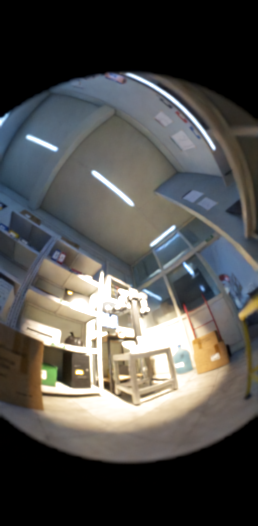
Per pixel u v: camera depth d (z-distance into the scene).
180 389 0.512
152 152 1.454
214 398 0.182
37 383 0.240
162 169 1.735
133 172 1.781
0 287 0.535
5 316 0.548
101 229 2.664
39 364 0.341
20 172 1.111
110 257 3.072
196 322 1.509
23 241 0.955
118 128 1.005
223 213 0.702
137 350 0.889
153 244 3.120
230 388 0.181
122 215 2.472
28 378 0.222
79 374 0.635
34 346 0.391
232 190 0.655
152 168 1.725
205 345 0.900
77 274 1.344
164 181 1.937
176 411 0.211
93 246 2.772
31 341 0.395
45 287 1.299
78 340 1.010
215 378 0.426
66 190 1.839
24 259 1.066
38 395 0.180
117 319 1.961
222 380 0.330
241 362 0.396
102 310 1.782
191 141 0.642
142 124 0.811
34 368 0.298
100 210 2.319
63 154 1.099
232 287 3.537
